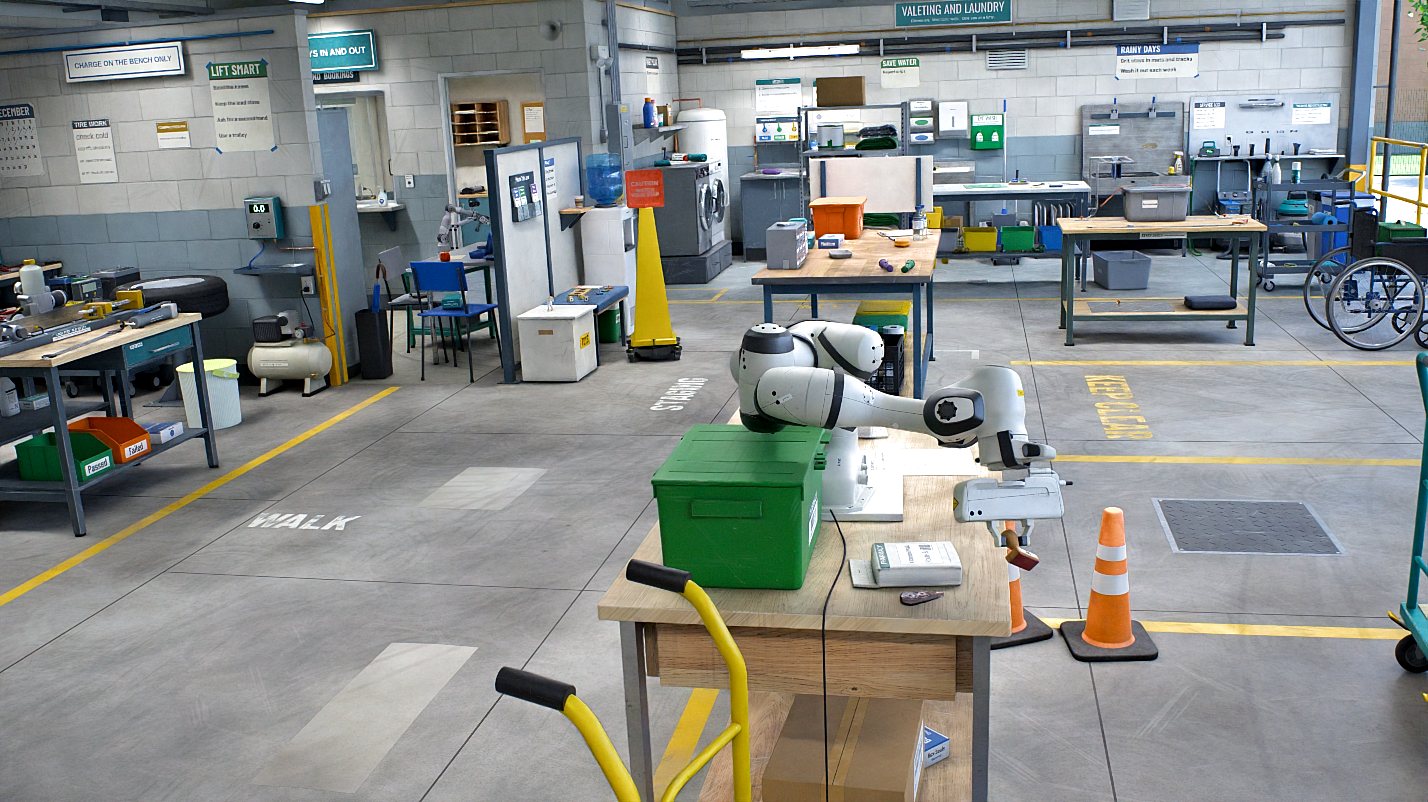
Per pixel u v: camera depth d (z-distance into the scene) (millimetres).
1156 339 8435
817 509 2524
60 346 5491
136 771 3433
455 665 4020
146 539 5349
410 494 5816
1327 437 6031
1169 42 12248
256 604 4588
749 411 2405
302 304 8071
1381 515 4949
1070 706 3573
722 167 12973
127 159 8063
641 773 2365
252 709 3774
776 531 2260
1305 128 12178
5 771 3451
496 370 8413
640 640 2326
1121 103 12485
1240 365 7587
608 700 3744
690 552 2304
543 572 4784
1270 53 12085
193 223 8083
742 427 2593
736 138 13353
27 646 4290
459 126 13741
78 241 8293
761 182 12837
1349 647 3836
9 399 6192
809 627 2191
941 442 2331
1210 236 8002
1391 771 3142
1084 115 12563
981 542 2484
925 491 2810
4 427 5983
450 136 10647
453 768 3393
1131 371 7561
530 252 8344
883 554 2329
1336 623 4008
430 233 10835
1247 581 4379
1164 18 12176
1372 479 5386
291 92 7716
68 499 5377
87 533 5459
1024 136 12756
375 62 10489
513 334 8046
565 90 10277
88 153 8104
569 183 9139
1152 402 6829
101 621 4485
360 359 8290
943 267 12123
